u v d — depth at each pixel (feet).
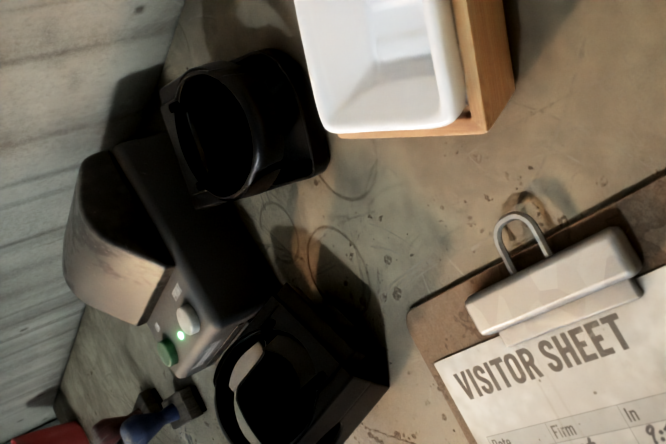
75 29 1.599
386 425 1.630
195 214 1.777
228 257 1.757
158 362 2.639
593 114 0.990
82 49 1.669
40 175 2.038
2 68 1.581
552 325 1.129
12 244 2.300
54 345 3.372
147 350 2.687
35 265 2.523
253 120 1.336
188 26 1.721
